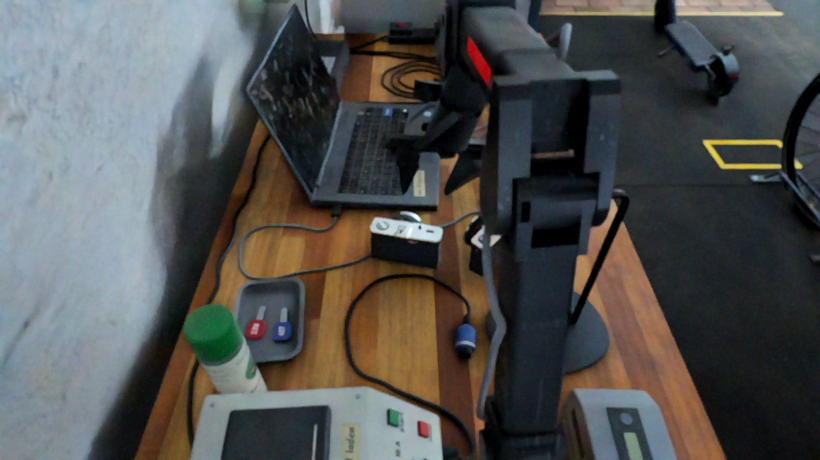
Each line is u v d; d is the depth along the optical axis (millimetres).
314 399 489
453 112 582
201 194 935
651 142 2431
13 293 441
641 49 3122
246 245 813
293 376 651
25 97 412
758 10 3554
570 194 351
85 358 598
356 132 1007
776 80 2858
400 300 737
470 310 710
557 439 451
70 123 489
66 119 482
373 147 972
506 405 440
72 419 564
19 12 385
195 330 501
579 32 3288
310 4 2067
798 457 1392
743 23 3398
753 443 1418
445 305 731
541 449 462
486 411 498
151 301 744
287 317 712
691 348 1632
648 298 742
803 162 2326
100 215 586
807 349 1632
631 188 2191
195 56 824
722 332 1676
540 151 367
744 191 2180
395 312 722
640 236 1987
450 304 732
